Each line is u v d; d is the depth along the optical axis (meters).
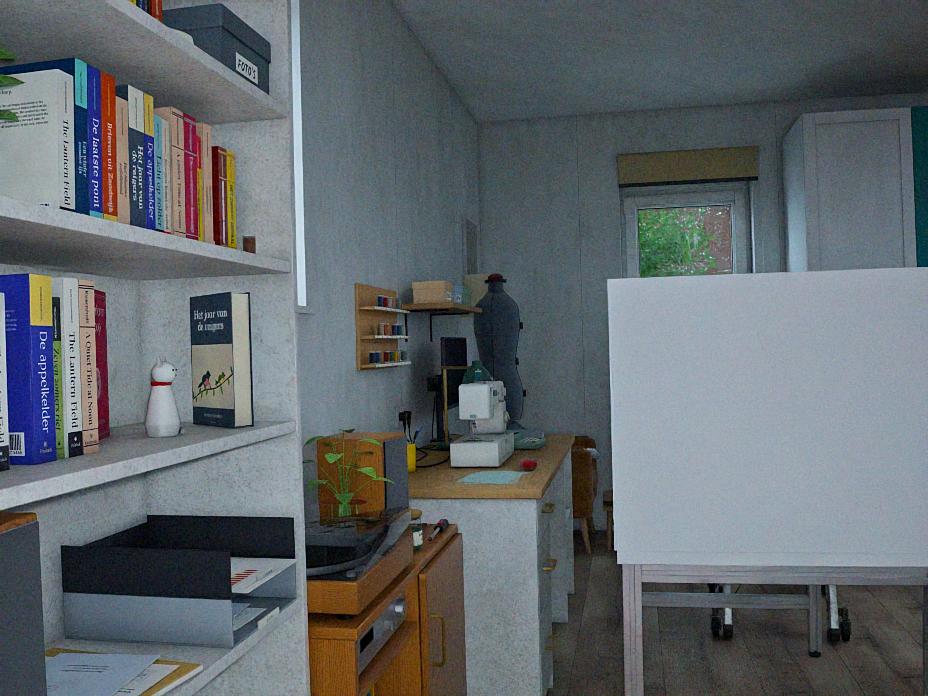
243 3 1.561
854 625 3.426
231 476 1.573
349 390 2.869
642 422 1.907
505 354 4.242
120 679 1.122
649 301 1.902
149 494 1.605
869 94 5.022
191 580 1.294
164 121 1.309
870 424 1.815
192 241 1.196
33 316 1.000
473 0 3.527
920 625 3.388
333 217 2.757
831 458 1.831
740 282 1.864
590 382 5.380
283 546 1.532
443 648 2.080
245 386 1.428
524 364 5.458
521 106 5.147
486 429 3.267
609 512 4.861
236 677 1.575
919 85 4.846
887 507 1.809
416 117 3.893
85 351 1.097
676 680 2.942
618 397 1.916
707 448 1.880
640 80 4.682
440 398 3.865
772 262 5.166
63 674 1.142
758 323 1.857
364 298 3.019
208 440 1.233
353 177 2.969
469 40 3.998
